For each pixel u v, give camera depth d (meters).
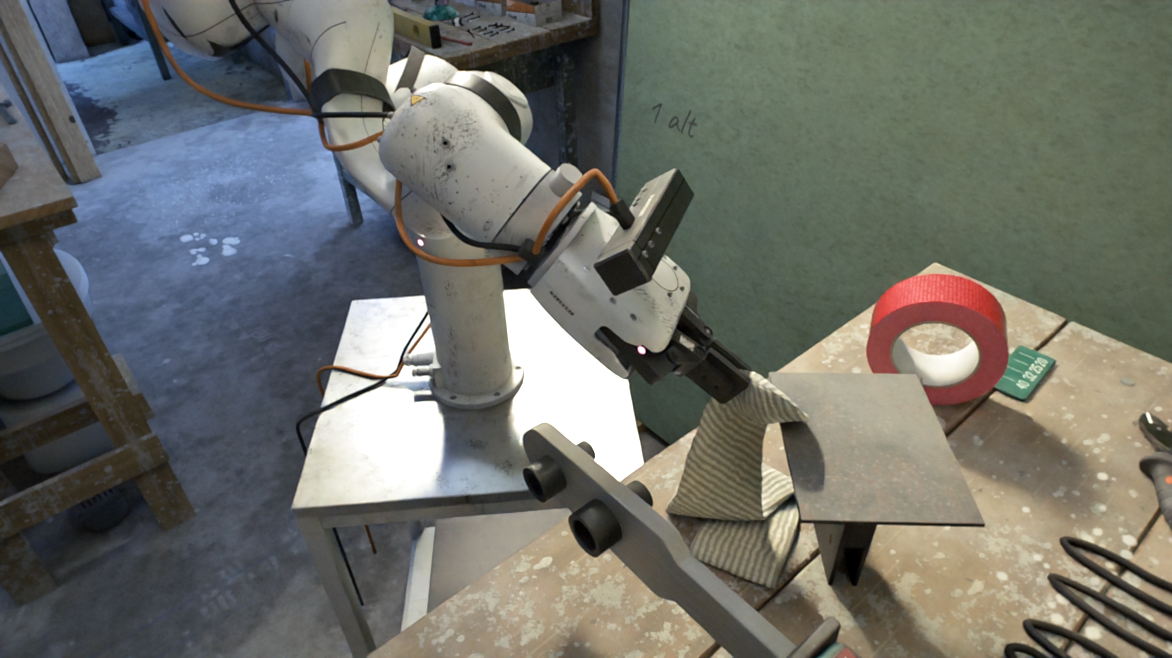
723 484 0.618
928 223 1.096
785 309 1.361
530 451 0.592
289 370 2.072
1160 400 0.766
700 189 1.422
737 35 1.240
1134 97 0.855
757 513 0.632
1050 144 0.937
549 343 1.040
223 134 3.411
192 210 2.833
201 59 4.292
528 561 0.631
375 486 0.842
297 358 2.113
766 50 1.207
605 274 0.467
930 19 0.996
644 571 0.521
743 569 0.608
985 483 0.686
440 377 0.947
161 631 1.455
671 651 0.565
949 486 0.513
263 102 3.722
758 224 1.342
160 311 2.312
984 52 0.959
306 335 2.197
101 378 1.452
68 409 1.614
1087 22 0.865
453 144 0.493
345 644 1.425
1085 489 0.678
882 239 1.162
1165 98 0.833
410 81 0.798
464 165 0.494
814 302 1.305
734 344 1.494
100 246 2.635
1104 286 0.945
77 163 2.999
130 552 1.603
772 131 1.251
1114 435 0.729
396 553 1.586
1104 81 0.871
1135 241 0.902
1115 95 0.868
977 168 1.015
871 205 1.157
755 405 0.550
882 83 1.077
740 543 0.631
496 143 0.503
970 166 1.022
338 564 0.896
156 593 1.522
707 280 1.491
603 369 0.994
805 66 1.163
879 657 0.557
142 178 3.064
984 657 0.555
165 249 2.608
